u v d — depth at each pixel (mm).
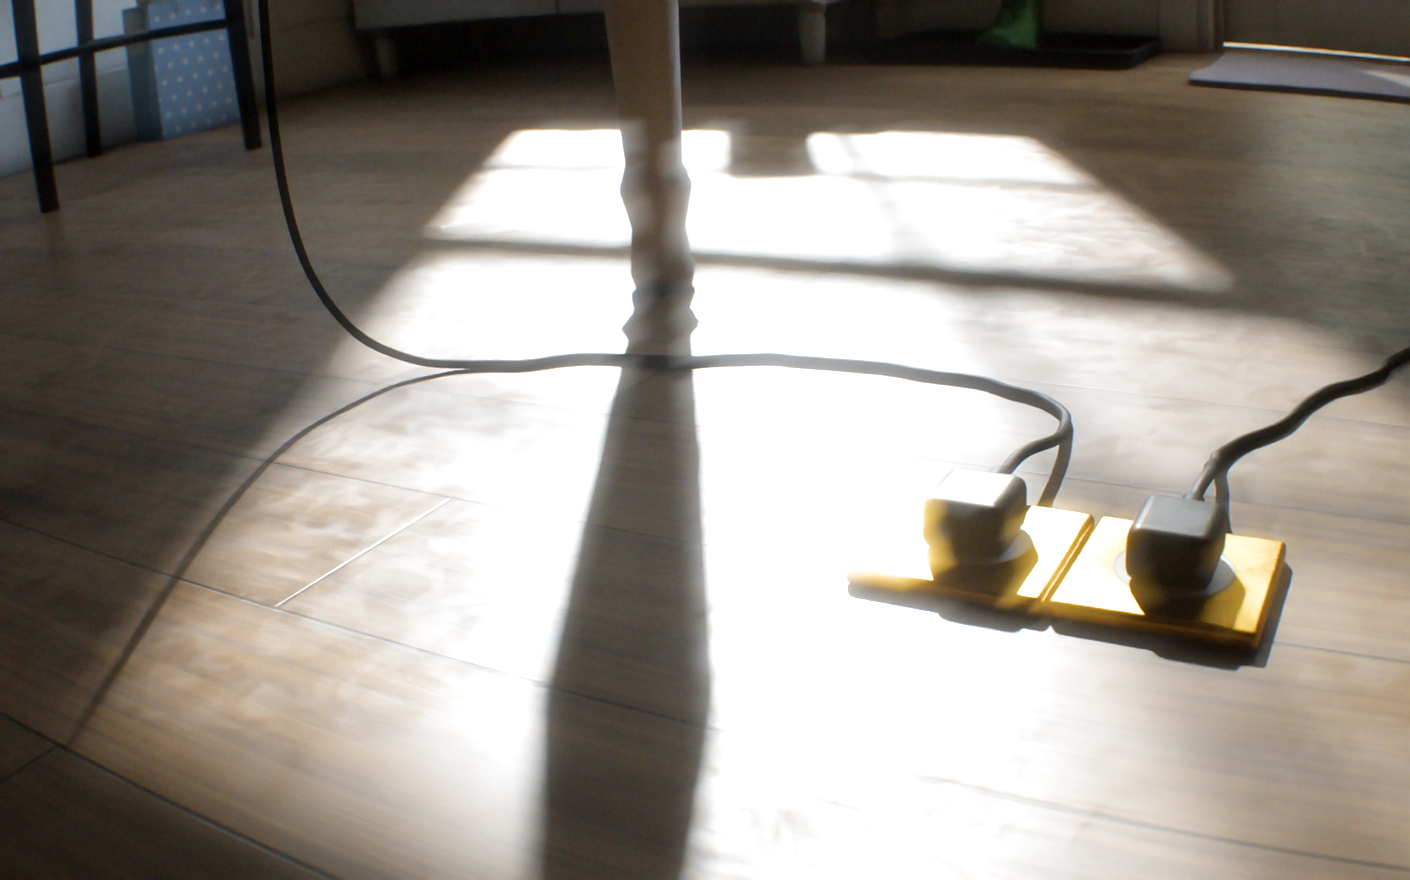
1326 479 610
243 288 1126
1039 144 1483
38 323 1092
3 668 527
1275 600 510
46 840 413
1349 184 1235
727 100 1975
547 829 417
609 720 475
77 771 454
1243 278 937
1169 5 2364
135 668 525
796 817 415
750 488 655
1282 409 697
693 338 885
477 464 709
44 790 442
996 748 440
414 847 411
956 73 2139
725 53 2662
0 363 984
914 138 1558
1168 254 1009
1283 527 568
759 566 578
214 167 1846
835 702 475
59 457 769
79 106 2242
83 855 406
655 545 604
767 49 2685
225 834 419
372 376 863
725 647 517
